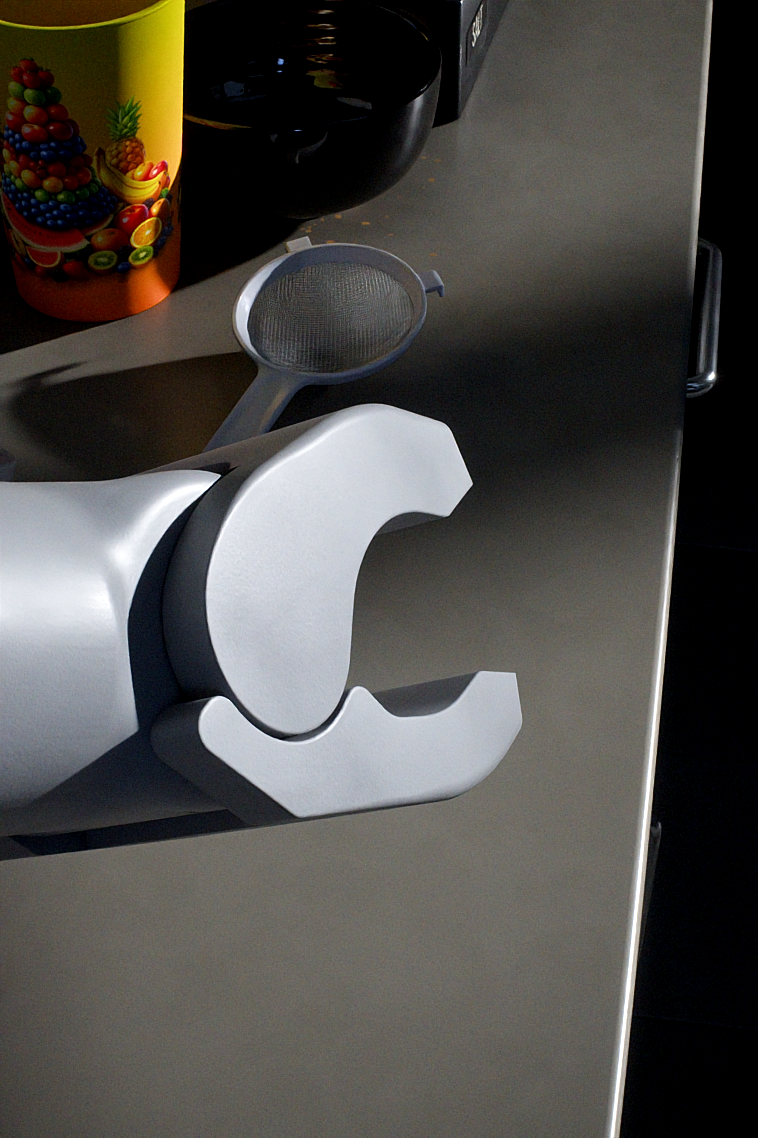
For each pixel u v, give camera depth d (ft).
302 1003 1.470
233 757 1.025
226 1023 1.455
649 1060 4.825
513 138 2.537
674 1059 4.825
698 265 7.750
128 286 2.177
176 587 1.051
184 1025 1.454
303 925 1.529
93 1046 1.439
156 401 2.082
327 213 2.295
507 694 1.333
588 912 1.536
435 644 1.781
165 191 2.129
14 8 2.107
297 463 1.130
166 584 1.057
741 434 6.657
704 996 4.977
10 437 2.035
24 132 2.009
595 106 2.609
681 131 2.553
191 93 2.452
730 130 5.895
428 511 1.261
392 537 1.900
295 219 2.372
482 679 1.289
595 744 1.680
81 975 1.491
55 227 2.099
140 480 1.084
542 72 2.692
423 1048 1.436
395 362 2.133
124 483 1.077
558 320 2.196
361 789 1.117
